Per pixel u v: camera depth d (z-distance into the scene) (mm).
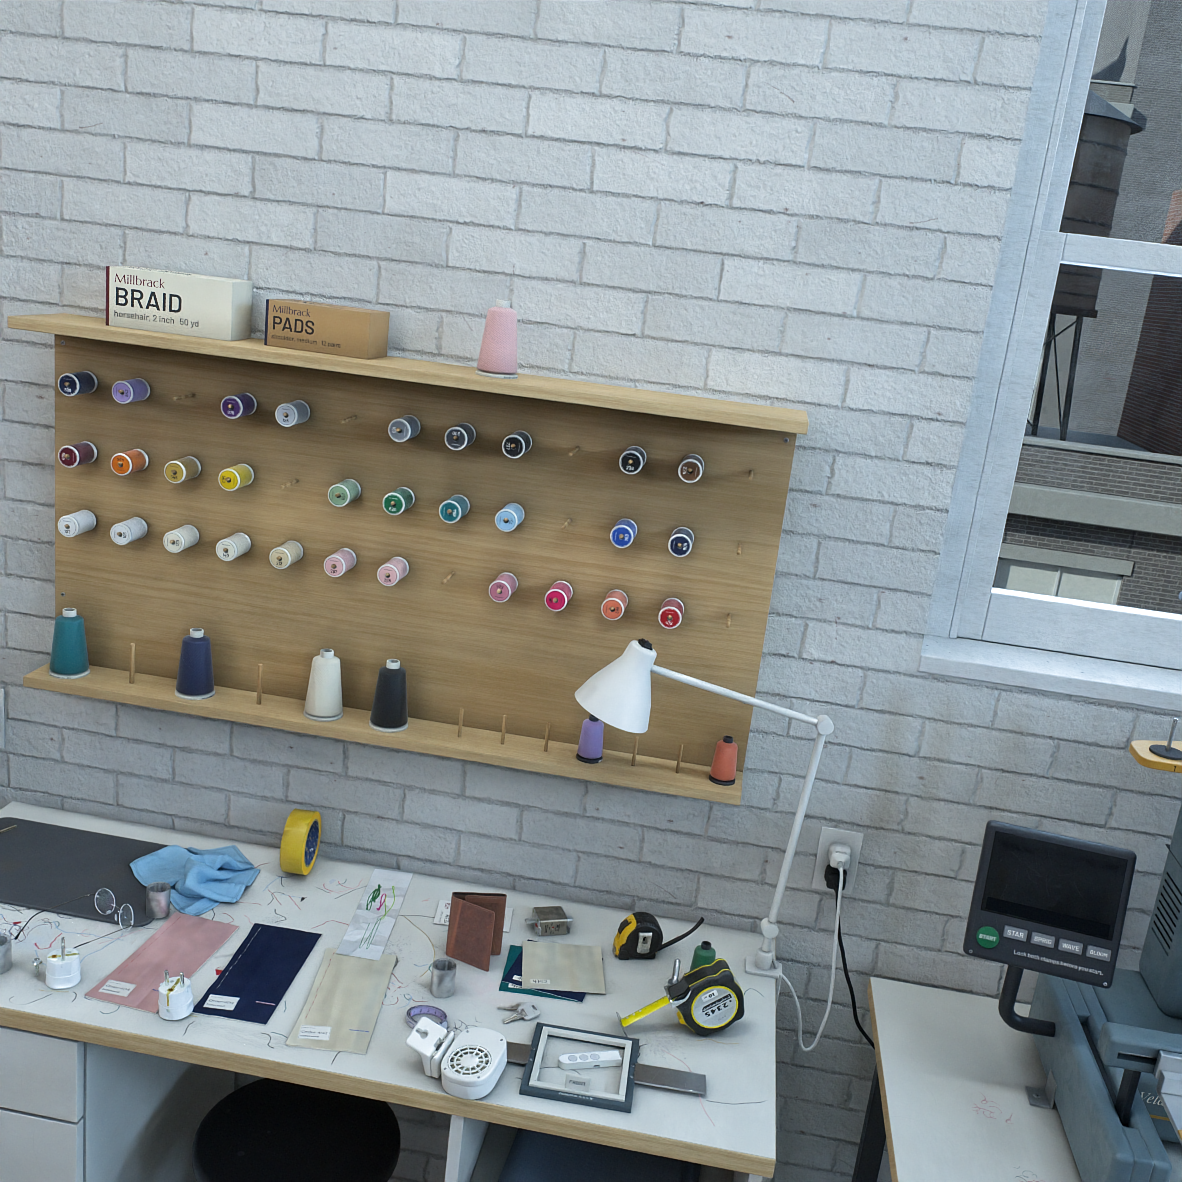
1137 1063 1538
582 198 1843
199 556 2026
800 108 1769
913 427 1859
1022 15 1699
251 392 1943
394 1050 1673
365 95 1850
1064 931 1648
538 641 1980
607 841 2103
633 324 1879
